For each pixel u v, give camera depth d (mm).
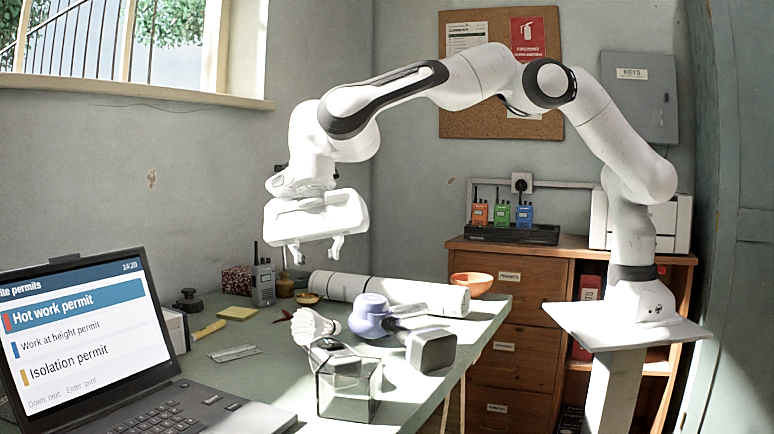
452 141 2134
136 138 1124
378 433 634
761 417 1199
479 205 1766
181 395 678
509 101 1025
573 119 1000
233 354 898
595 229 1511
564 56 1882
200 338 976
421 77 886
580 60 1854
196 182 1332
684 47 1641
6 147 787
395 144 2252
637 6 1710
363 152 950
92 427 536
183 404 650
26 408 466
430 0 2113
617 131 958
